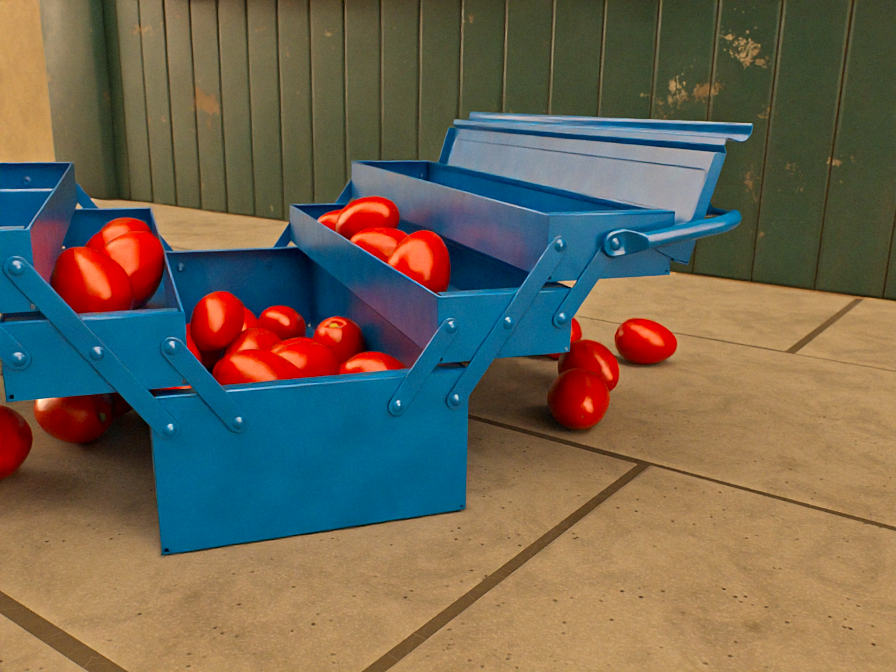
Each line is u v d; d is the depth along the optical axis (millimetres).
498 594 496
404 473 574
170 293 643
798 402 833
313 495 555
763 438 740
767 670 434
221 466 529
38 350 475
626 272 595
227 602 485
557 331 587
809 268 1344
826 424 776
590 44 1478
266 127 1975
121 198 2356
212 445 523
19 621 466
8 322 467
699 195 598
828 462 692
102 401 690
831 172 1299
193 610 477
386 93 1755
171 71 2128
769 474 667
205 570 517
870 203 1275
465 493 595
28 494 610
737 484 653
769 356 987
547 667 432
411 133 1739
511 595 495
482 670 429
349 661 437
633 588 505
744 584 512
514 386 863
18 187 918
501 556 541
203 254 1002
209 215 2089
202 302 835
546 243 569
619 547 551
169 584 502
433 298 559
